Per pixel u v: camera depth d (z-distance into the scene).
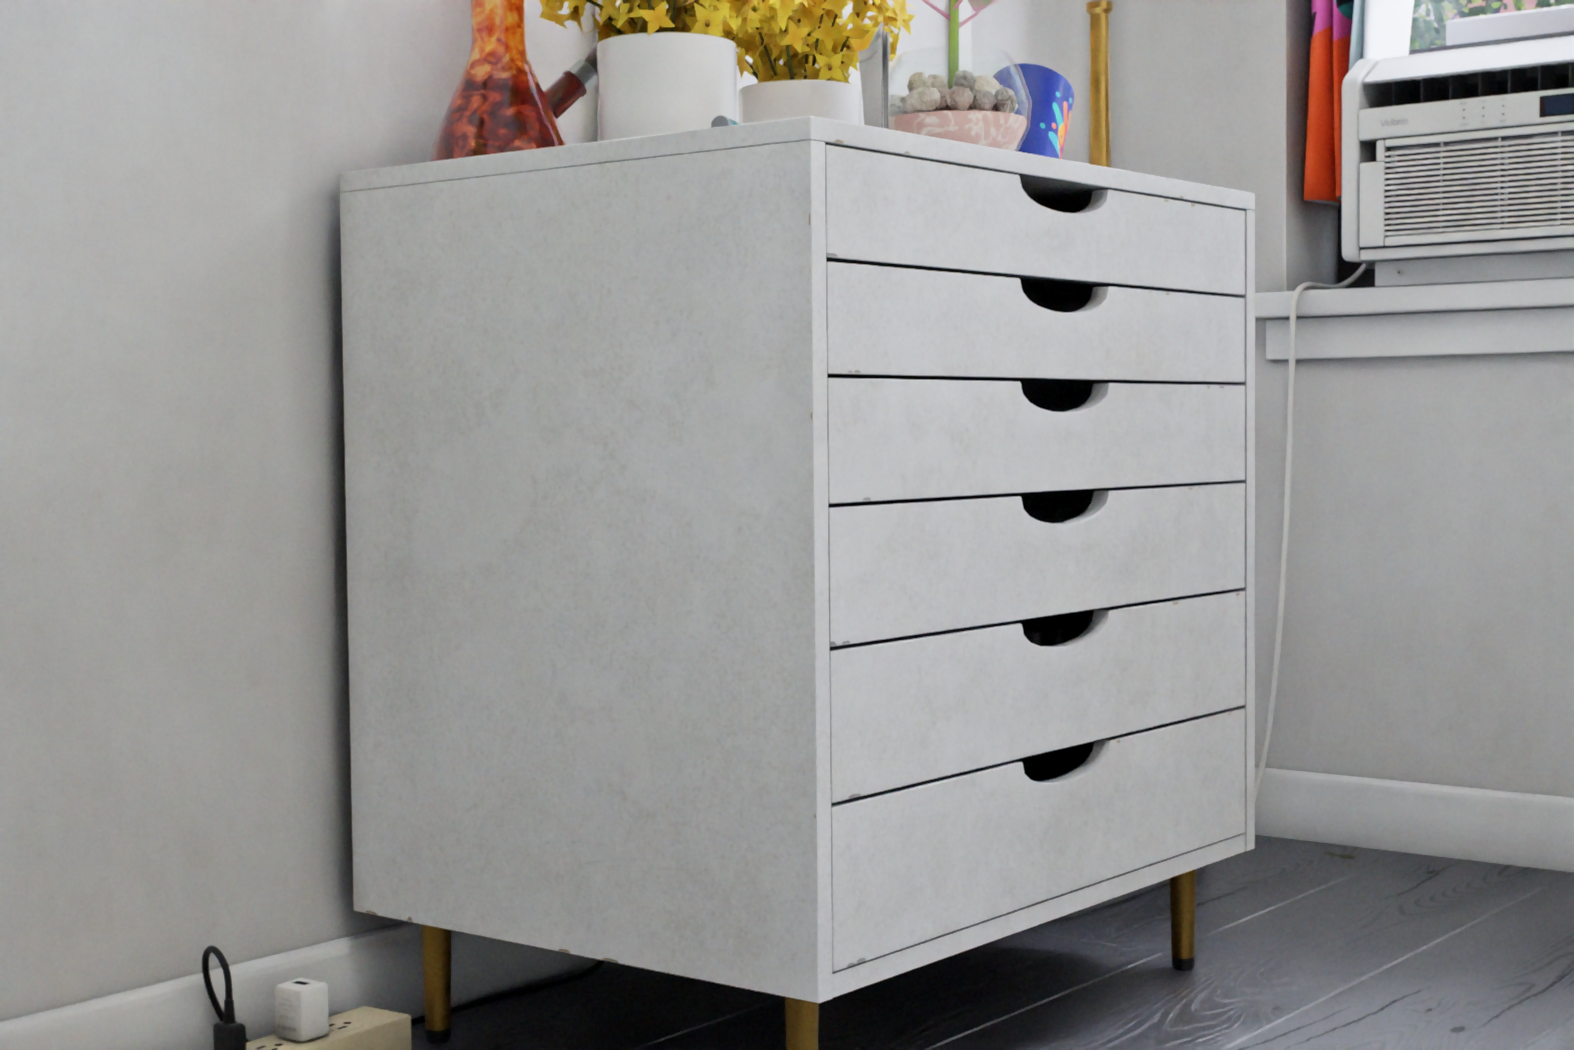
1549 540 2.398
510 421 1.630
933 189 1.559
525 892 1.642
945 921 1.592
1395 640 2.514
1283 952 2.044
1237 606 1.953
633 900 1.573
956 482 1.591
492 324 1.638
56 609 1.574
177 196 1.648
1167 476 1.844
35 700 1.562
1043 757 2.079
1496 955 2.024
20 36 1.541
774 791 1.487
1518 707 2.428
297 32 1.735
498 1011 1.864
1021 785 1.670
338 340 1.774
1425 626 2.491
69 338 1.577
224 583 1.690
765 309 1.474
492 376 1.640
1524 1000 1.867
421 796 1.710
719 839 1.519
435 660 1.693
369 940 1.805
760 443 1.481
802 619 1.465
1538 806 2.411
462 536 1.668
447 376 1.671
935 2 2.440
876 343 1.508
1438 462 2.473
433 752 1.699
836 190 1.468
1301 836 2.590
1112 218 1.762
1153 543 1.827
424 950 1.765
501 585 1.644
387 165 1.812
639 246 1.542
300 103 1.738
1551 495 2.395
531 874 1.637
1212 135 2.631
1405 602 2.505
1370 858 2.478
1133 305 1.792
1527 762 2.424
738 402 1.492
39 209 1.556
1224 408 1.924
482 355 1.646
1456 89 2.433
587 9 1.997
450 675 1.683
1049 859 1.705
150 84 1.627
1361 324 2.510
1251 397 1.964
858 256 1.490
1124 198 1.777
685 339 1.519
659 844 1.555
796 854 1.477
